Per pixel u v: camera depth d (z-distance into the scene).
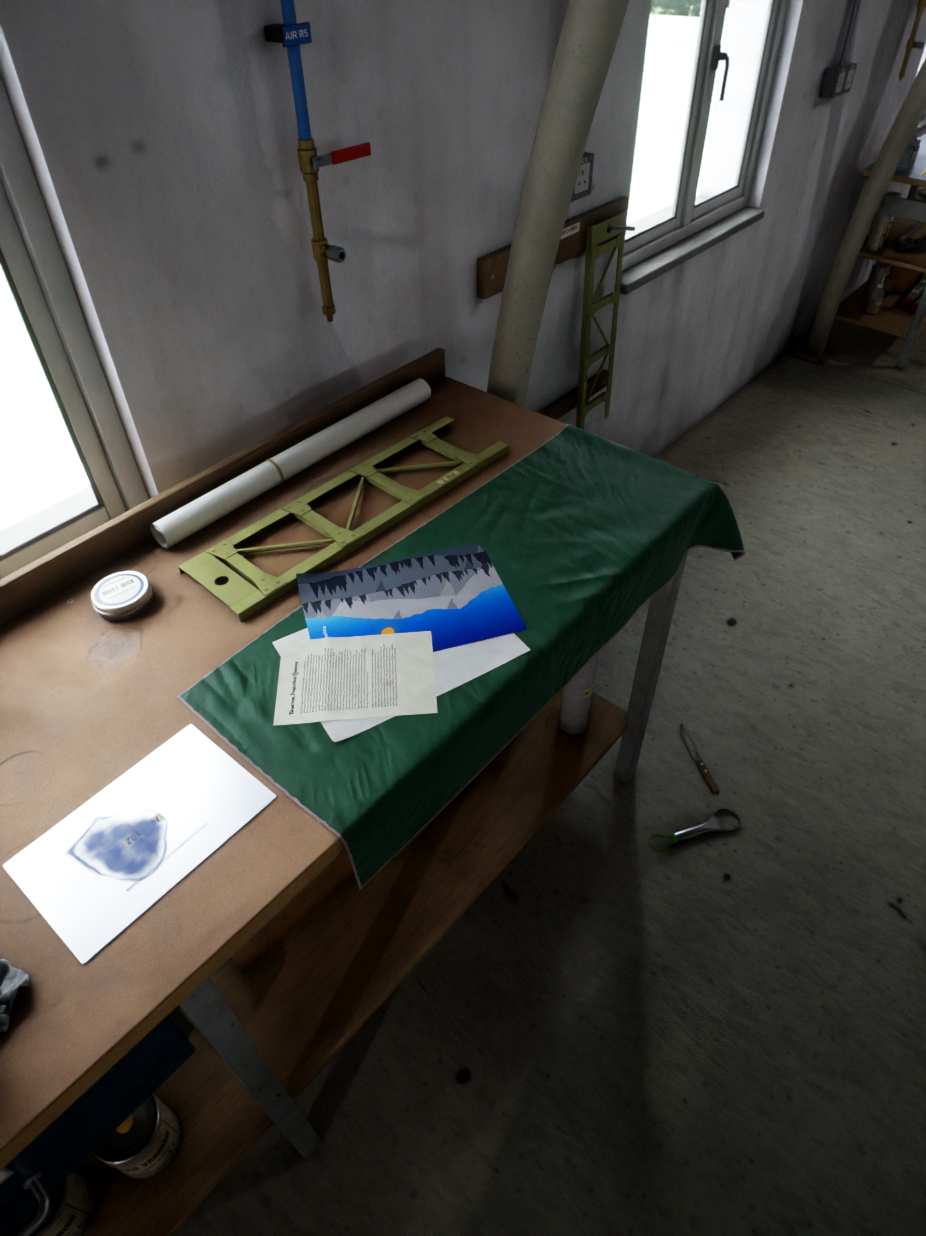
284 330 1.395
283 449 1.394
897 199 3.116
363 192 1.386
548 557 1.209
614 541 1.235
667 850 1.806
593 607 1.134
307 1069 1.290
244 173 1.196
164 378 1.255
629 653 2.259
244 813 0.891
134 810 0.896
